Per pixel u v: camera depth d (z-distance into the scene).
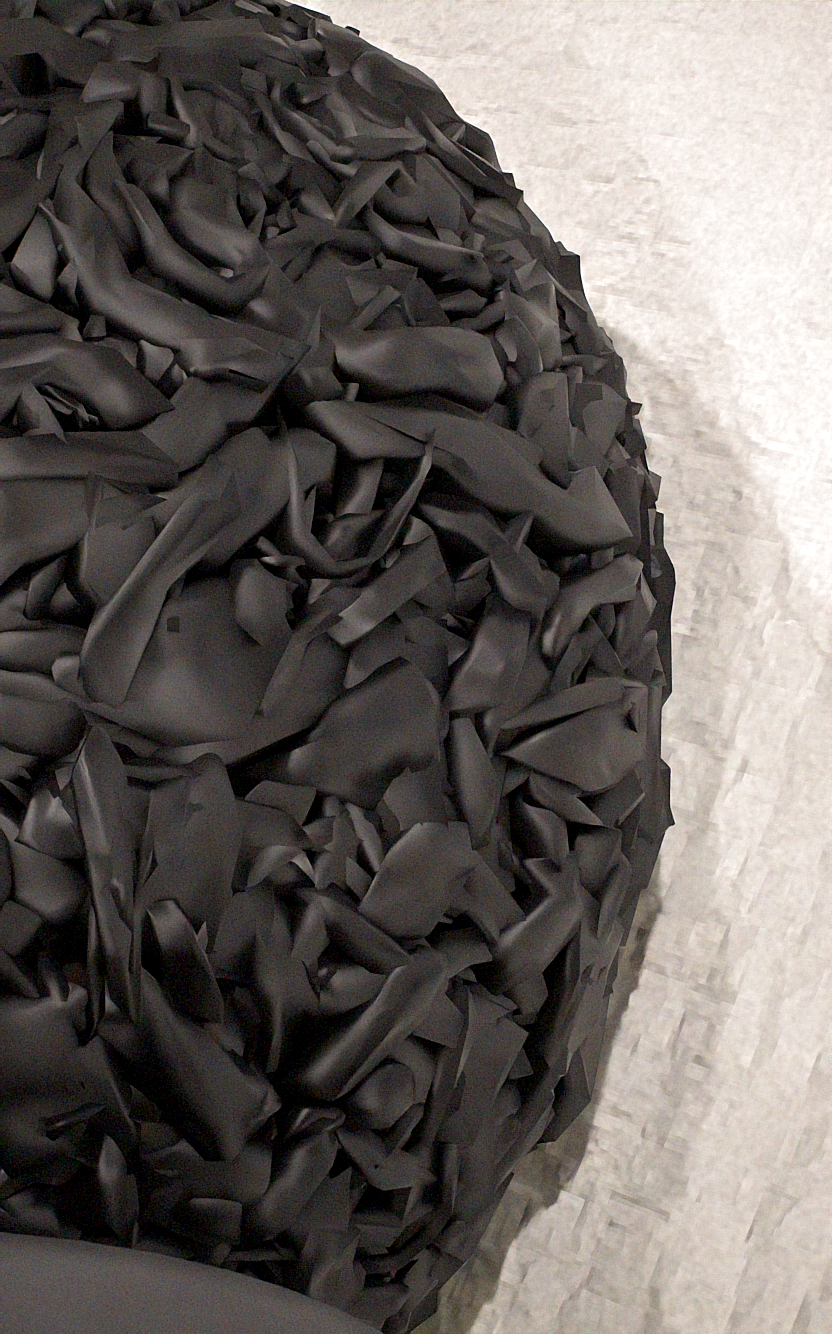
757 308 0.117
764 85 0.122
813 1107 0.101
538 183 0.127
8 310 0.085
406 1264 0.093
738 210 0.120
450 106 0.107
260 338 0.086
